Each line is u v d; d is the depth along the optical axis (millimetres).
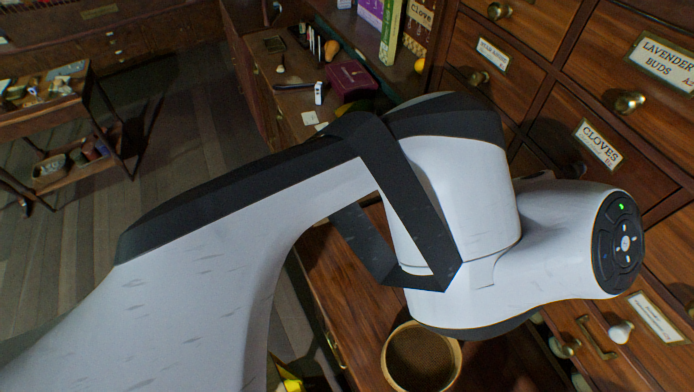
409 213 170
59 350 80
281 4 1459
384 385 623
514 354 655
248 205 123
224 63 2880
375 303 729
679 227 266
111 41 2518
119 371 79
